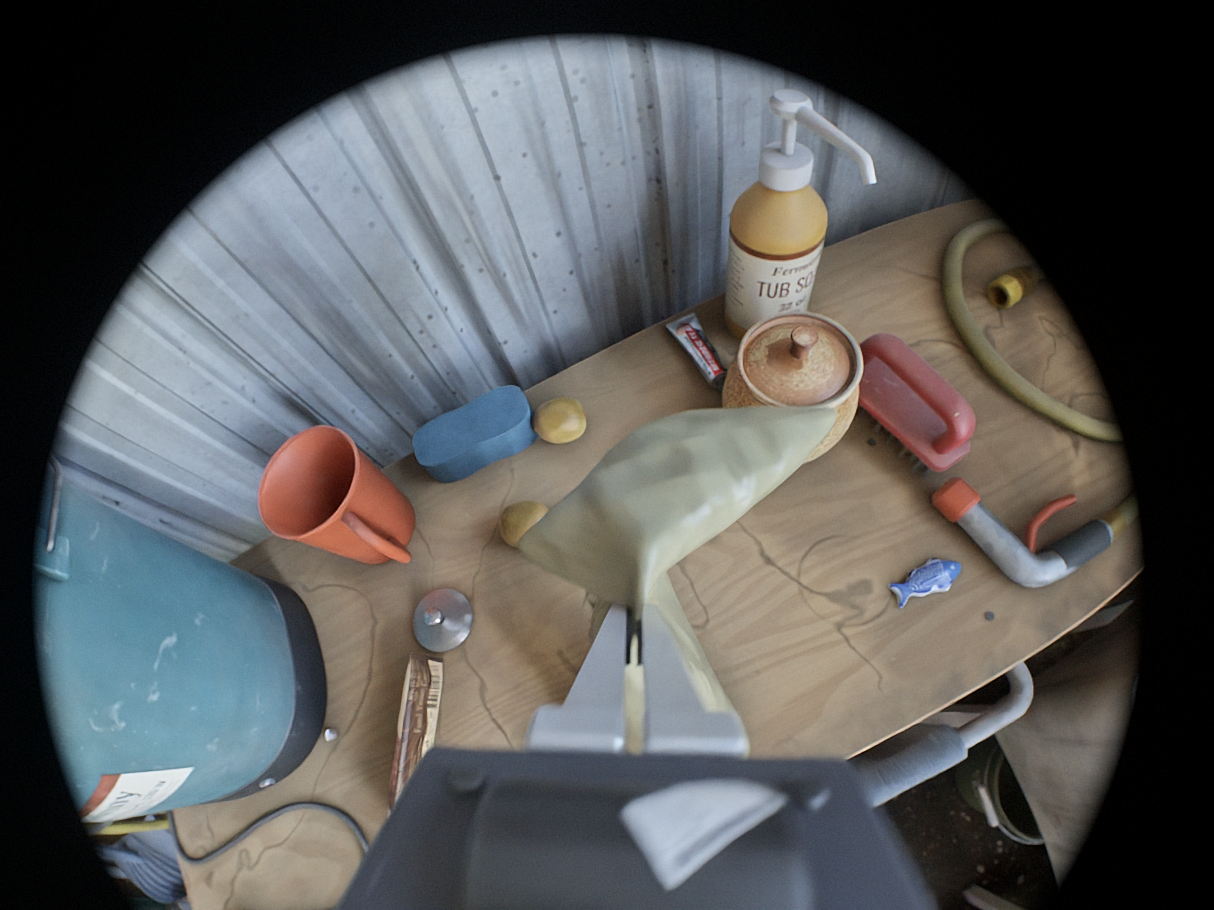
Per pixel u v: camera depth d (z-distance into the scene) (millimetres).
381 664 510
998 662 393
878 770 432
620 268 525
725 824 52
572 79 327
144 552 342
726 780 75
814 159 493
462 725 476
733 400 412
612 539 173
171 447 473
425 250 439
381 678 506
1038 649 387
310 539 433
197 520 608
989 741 1011
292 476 475
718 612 454
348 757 491
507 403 508
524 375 622
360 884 58
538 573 499
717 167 454
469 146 355
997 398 447
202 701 353
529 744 92
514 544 485
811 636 432
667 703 106
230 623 407
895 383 436
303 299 410
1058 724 493
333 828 476
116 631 288
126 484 480
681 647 292
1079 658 587
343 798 482
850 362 377
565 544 189
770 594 448
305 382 489
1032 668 1102
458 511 537
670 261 546
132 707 291
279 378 470
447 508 540
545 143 373
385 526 487
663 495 175
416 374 552
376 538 429
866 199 552
